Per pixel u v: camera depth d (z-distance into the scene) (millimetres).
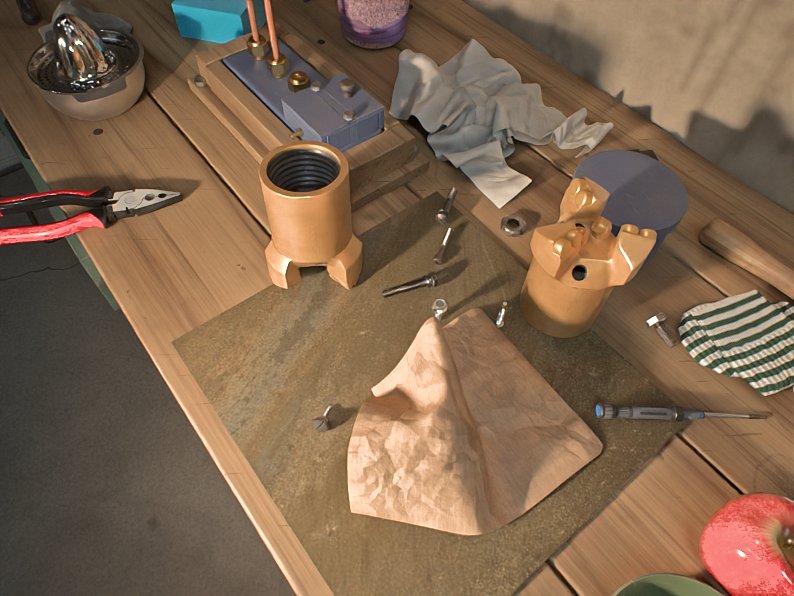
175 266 563
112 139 666
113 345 1479
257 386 487
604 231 453
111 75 655
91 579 1166
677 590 393
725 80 617
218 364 498
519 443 460
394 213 611
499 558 414
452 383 424
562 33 757
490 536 423
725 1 576
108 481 1281
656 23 646
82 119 669
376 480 407
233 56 679
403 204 619
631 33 677
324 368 499
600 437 469
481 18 838
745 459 465
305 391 486
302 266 525
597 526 432
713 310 539
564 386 495
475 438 428
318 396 484
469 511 409
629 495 446
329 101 590
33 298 1556
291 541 421
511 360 499
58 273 1606
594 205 459
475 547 418
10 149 1788
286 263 508
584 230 446
